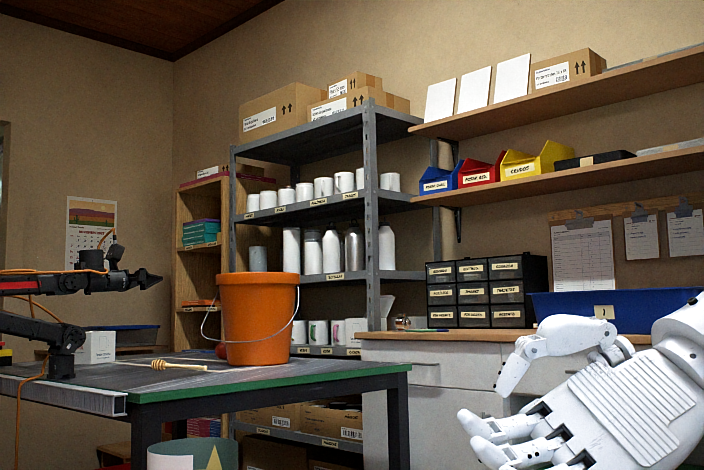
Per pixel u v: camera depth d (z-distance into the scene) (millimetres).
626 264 2105
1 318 1568
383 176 2580
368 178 2374
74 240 3747
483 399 1842
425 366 1997
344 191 2542
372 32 3011
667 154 1786
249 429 2780
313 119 2716
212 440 659
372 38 3009
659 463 380
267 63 3579
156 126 4194
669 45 2056
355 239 2509
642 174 2005
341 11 3175
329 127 2717
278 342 1939
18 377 1751
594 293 1639
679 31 2038
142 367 1967
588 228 2177
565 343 417
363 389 1769
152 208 4116
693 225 1945
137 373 1763
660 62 1817
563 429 410
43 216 3641
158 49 4234
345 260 2669
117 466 3391
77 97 3846
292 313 1999
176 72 4296
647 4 2115
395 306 2794
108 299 3856
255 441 2831
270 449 2757
